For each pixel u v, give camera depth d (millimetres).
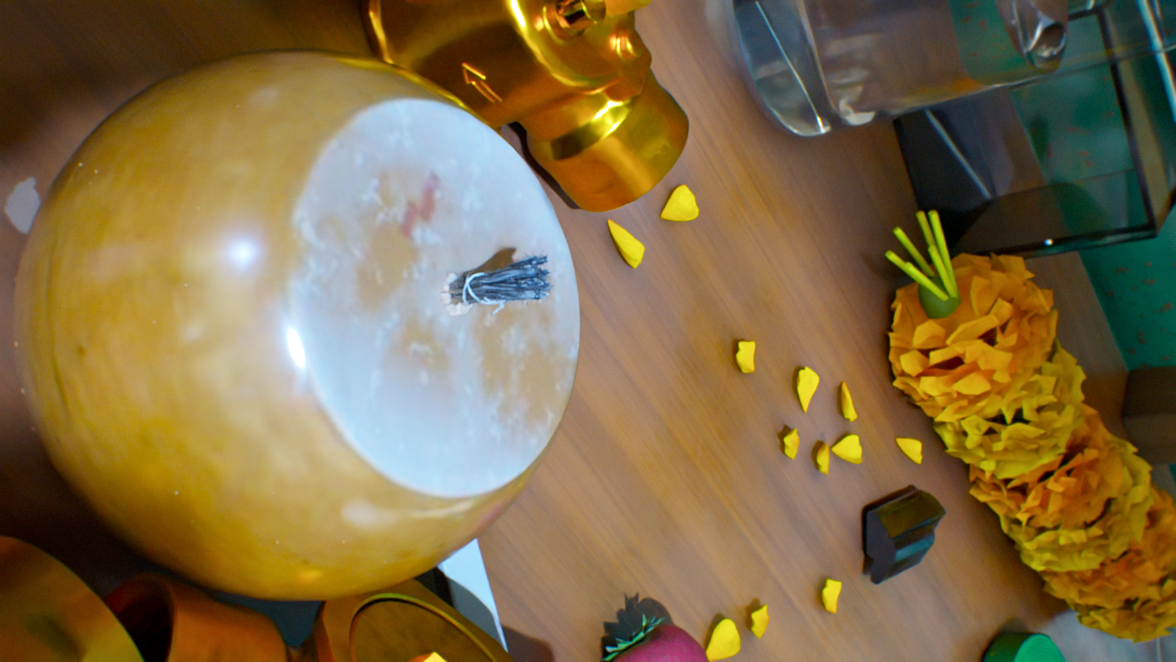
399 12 238
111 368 141
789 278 362
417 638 185
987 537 454
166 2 208
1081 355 565
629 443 293
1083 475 419
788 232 365
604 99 250
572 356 175
